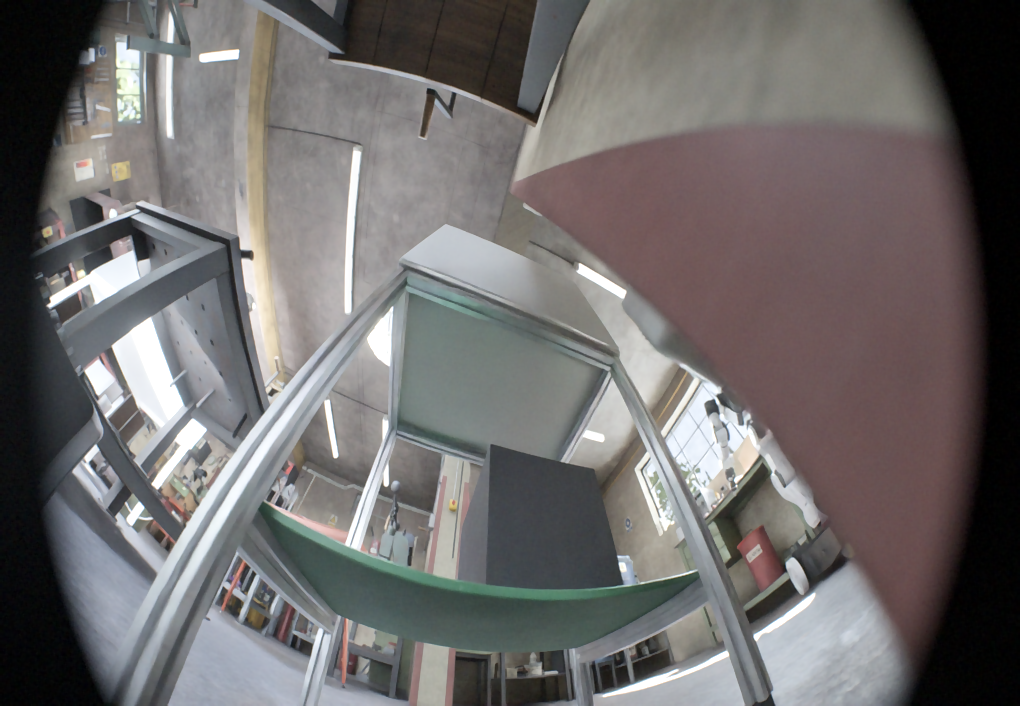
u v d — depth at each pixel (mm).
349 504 3819
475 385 865
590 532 452
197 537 102
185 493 1856
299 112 1611
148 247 432
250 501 166
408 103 1751
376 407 3269
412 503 4374
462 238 1125
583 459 3831
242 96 1190
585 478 560
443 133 1896
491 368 835
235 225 1971
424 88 1706
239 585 1275
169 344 649
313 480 3733
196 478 2279
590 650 510
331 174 1942
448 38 413
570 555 403
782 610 699
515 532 406
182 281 366
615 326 2784
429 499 4286
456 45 422
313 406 288
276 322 2606
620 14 135
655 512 2966
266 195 1900
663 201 70
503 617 284
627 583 2428
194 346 686
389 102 1726
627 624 430
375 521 3854
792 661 177
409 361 816
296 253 2250
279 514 188
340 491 3891
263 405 848
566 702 1355
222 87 1228
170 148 1249
